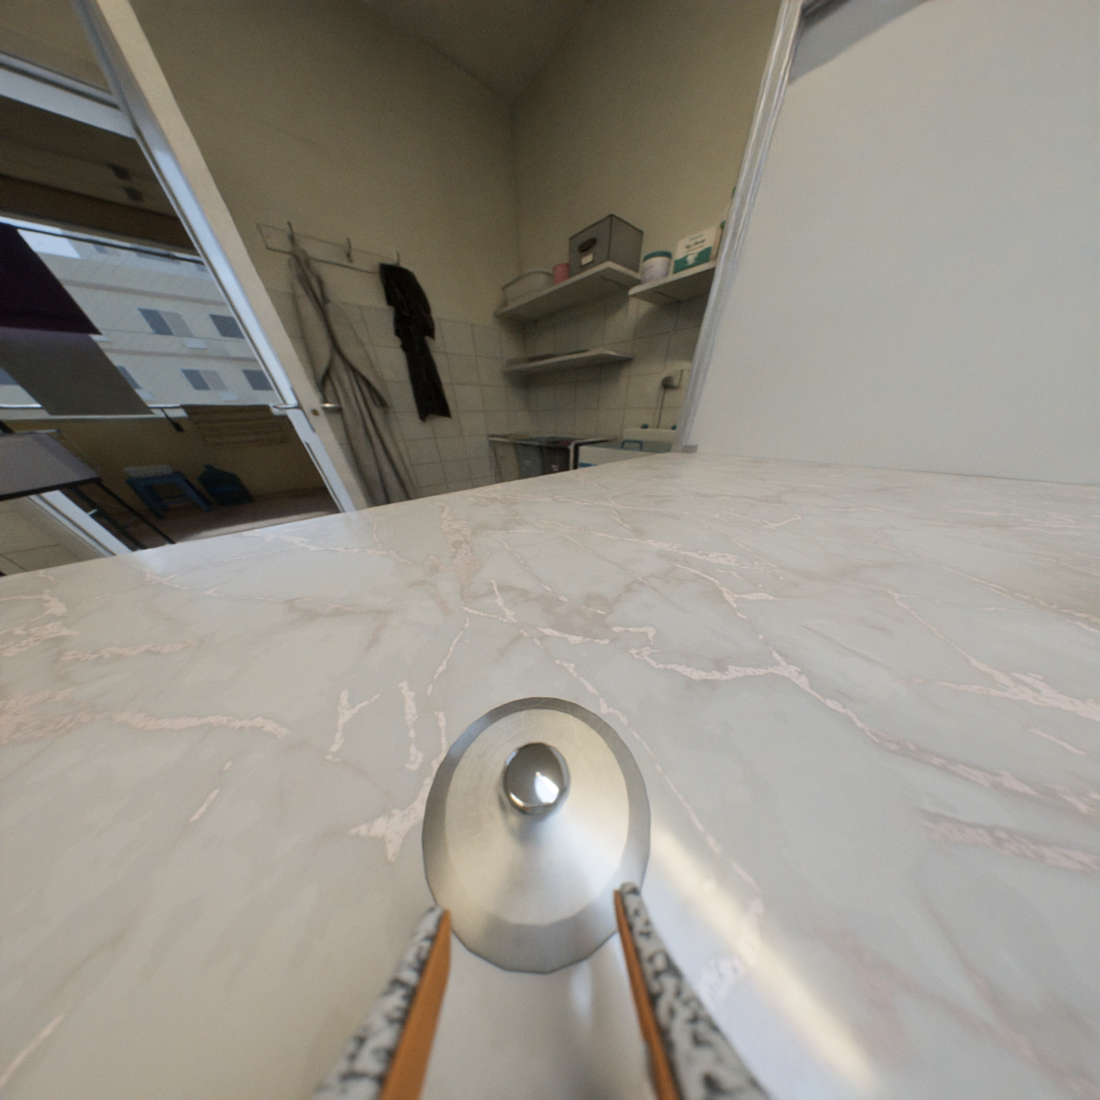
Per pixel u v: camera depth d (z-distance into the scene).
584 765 0.093
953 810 0.086
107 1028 0.057
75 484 0.454
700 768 0.097
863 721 0.111
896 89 0.392
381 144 1.207
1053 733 0.106
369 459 1.627
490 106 1.351
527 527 0.301
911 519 0.305
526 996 0.060
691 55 0.938
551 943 0.063
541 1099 0.051
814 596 0.184
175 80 0.902
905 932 0.066
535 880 0.070
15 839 0.083
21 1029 0.057
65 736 0.110
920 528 0.282
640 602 0.181
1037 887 0.072
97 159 1.600
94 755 0.104
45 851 0.081
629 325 1.438
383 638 0.155
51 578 0.219
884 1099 0.050
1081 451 0.412
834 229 0.476
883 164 0.422
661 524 0.303
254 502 2.862
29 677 0.135
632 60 1.038
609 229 1.123
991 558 0.226
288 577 0.215
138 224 2.005
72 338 1.990
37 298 1.793
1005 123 0.356
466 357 1.792
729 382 0.668
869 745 0.103
